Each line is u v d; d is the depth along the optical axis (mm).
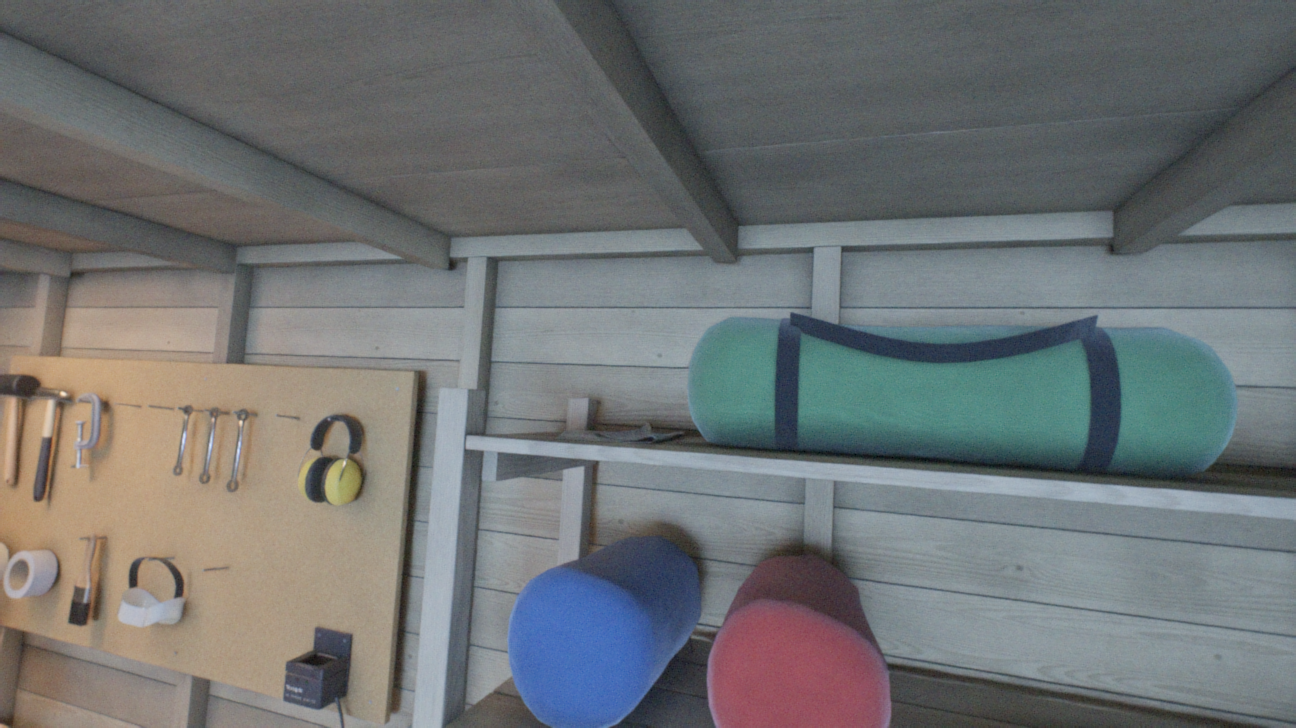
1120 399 673
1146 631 946
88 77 708
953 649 1024
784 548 1123
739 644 680
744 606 715
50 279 1778
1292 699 886
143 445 1569
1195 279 967
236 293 1552
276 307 1565
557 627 745
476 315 1316
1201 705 917
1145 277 988
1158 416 661
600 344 1272
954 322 1069
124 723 1593
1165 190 806
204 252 1474
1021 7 516
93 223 1257
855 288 1125
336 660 1292
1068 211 986
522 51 621
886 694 650
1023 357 712
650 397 1228
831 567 923
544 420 1301
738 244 1152
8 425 1689
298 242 1478
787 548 1121
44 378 1714
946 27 547
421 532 1366
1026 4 512
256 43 633
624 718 804
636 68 599
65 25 620
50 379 1706
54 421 1651
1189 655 927
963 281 1070
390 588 1300
